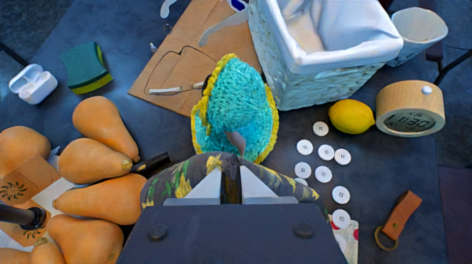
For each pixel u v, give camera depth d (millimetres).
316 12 497
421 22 463
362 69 385
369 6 382
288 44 337
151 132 445
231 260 73
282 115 458
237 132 295
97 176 351
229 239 81
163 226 84
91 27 554
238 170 165
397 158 422
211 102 228
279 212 93
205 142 340
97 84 478
